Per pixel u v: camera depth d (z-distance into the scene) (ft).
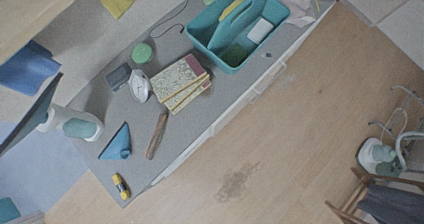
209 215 4.901
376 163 4.784
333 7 6.247
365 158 4.813
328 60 5.812
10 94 1.610
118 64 2.490
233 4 2.359
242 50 2.415
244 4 1.948
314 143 5.299
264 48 2.554
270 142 5.298
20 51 1.117
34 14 0.802
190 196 4.996
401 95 5.630
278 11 2.405
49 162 5.072
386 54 5.926
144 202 4.937
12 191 4.872
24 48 1.128
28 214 4.427
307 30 2.753
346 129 5.384
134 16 2.235
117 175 2.178
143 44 2.416
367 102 5.560
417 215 2.796
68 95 2.296
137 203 4.926
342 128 5.389
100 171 2.217
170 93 2.057
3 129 5.239
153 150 2.208
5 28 0.785
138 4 2.130
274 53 2.543
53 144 5.182
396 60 5.890
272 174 5.129
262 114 5.447
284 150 5.258
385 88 5.668
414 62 5.893
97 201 4.899
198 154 5.217
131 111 2.369
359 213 4.888
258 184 5.075
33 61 1.225
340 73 5.733
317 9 2.711
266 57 2.529
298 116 5.447
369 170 4.802
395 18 5.438
